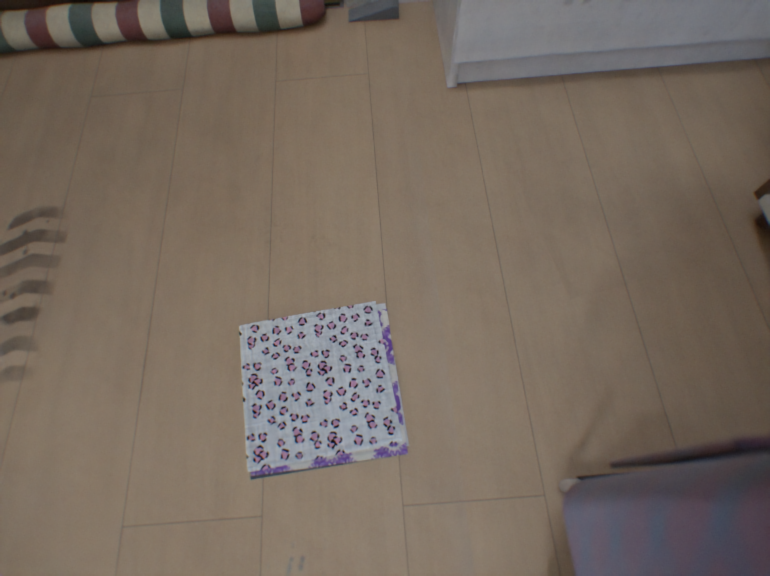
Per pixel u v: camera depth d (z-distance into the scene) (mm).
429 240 804
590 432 669
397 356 724
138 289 787
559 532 620
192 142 912
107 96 970
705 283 753
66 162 904
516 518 628
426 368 715
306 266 793
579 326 732
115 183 879
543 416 680
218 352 737
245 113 937
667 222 801
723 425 666
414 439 674
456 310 751
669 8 795
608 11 792
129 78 989
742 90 912
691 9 799
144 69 998
